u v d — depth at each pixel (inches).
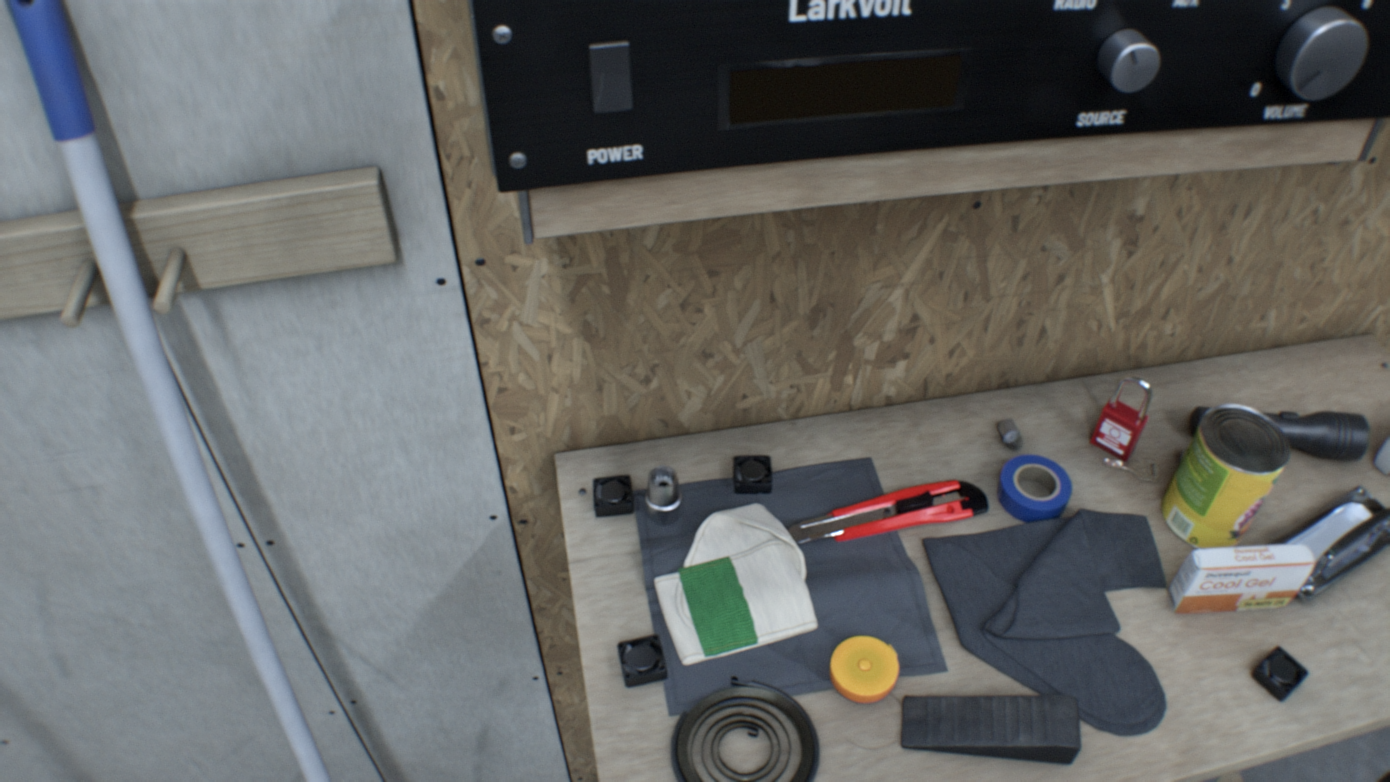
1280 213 34.80
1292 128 19.34
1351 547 32.77
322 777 36.02
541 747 51.00
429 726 47.55
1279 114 18.71
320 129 25.73
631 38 15.32
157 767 46.06
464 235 29.01
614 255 30.58
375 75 25.03
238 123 25.08
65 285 26.19
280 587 38.30
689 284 31.93
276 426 32.52
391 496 35.90
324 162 26.41
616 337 32.86
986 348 36.67
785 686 29.54
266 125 25.30
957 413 37.35
